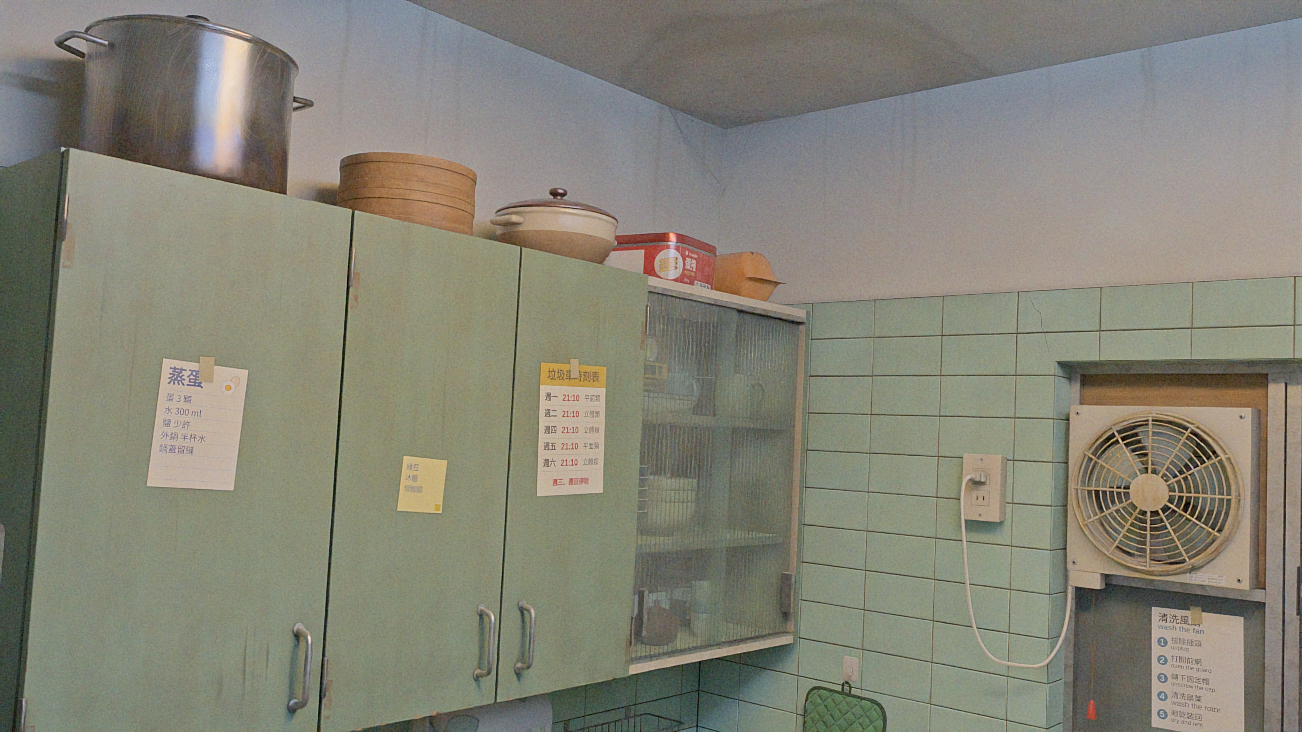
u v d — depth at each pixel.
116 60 1.317
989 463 2.022
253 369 1.341
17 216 1.264
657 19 1.910
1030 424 2.013
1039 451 1.998
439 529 1.554
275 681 1.361
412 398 1.520
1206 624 1.879
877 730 2.144
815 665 2.274
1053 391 1.989
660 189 2.383
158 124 1.307
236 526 1.323
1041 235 2.029
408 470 1.513
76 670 1.183
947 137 2.173
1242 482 1.795
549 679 1.714
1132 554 1.960
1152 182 1.905
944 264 2.155
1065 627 1.941
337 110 1.775
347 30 1.790
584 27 1.963
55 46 1.451
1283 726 1.778
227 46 1.343
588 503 1.782
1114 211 1.944
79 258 1.188
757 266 2.238
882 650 2.175
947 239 2.155
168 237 1.262
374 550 1.471
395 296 1.499
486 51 2.013
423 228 1.536
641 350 1.883
